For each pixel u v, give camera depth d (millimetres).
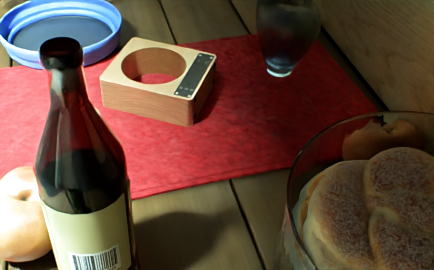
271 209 575
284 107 703
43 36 800
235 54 793
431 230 357
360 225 360
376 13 706
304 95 724
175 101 640
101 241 422
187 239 540
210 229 551
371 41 728
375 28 714
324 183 390
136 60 719
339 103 715
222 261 522
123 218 428
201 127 664
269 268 519
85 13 850
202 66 688
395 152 403
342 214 365
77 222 400
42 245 478
